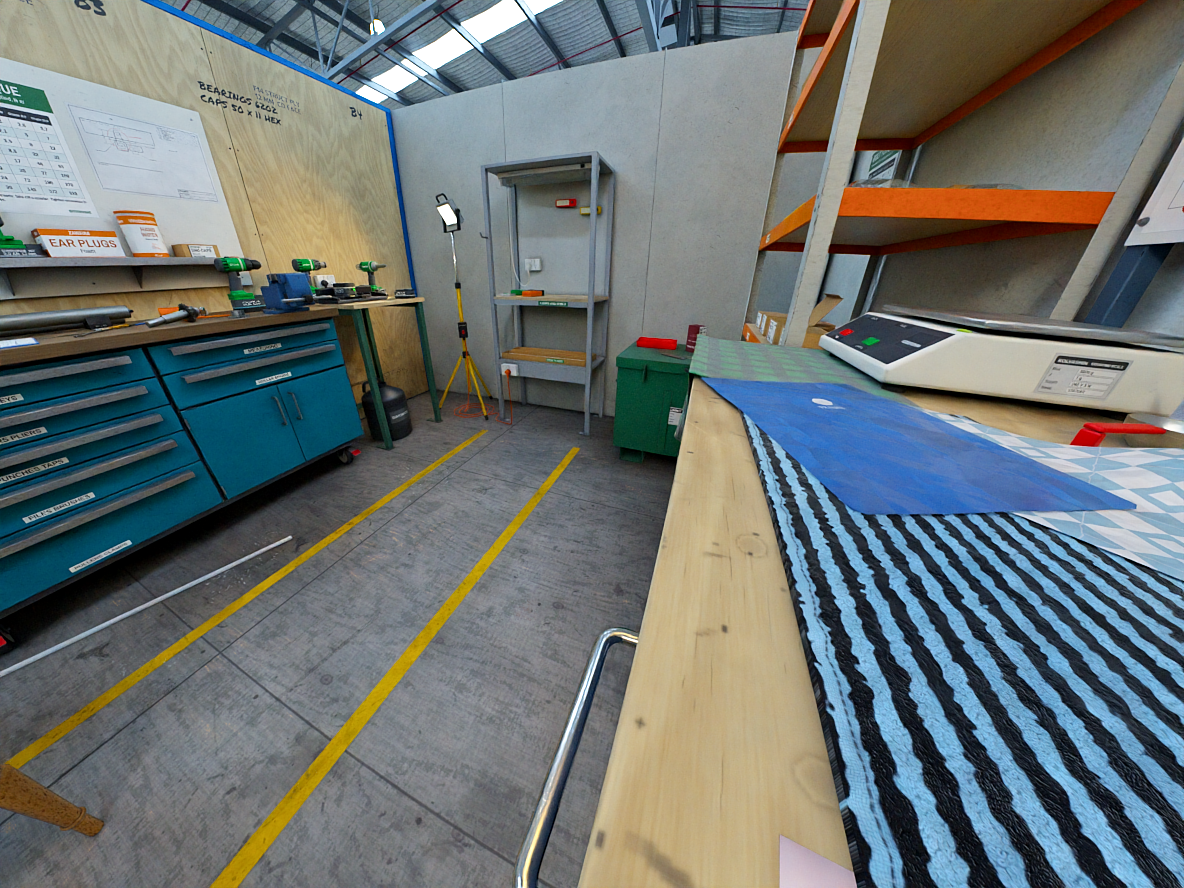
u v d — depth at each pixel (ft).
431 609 3.623
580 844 2.011
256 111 5.095
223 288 5.233
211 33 4.361
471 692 2.869
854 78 1.533
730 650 0.364
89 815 1.832
